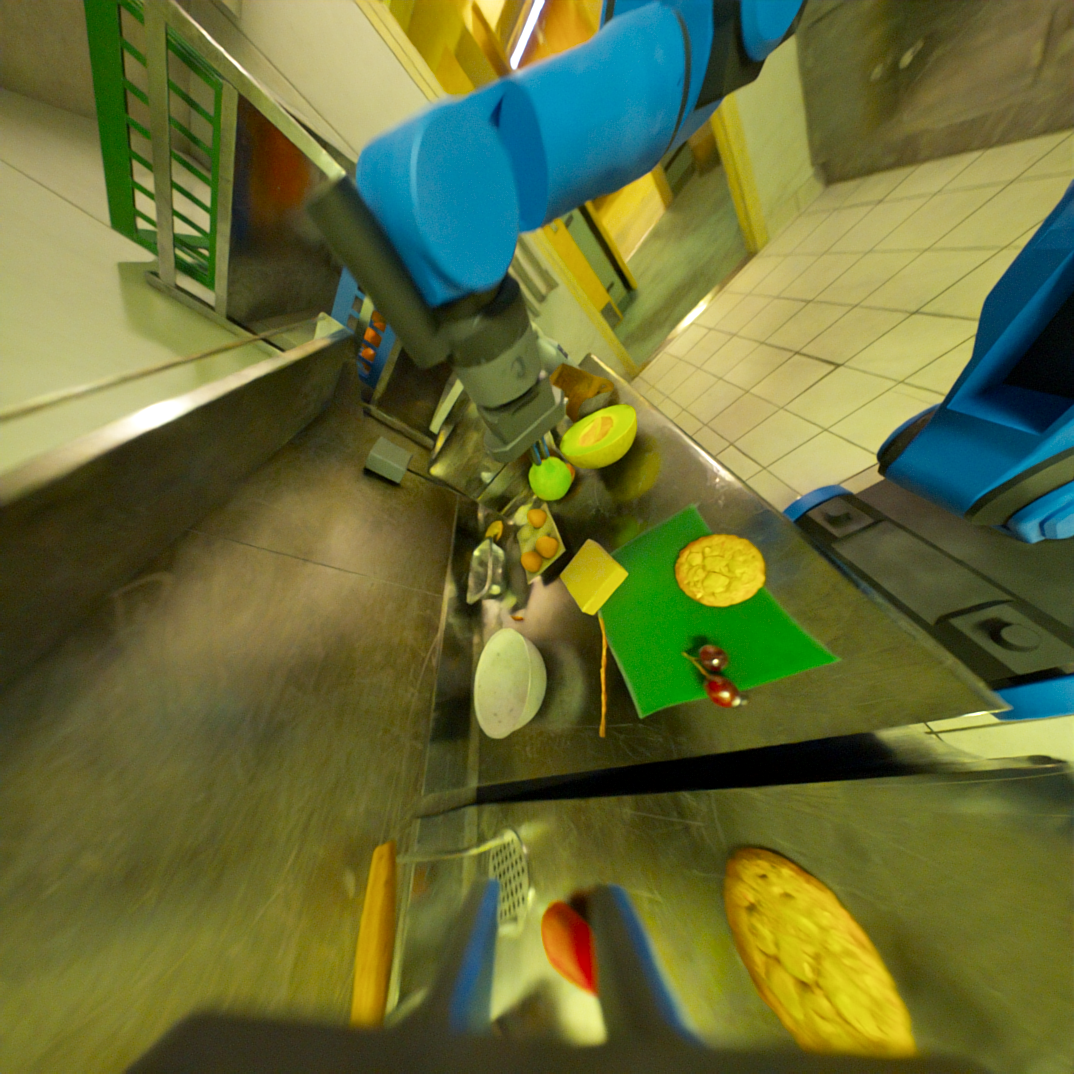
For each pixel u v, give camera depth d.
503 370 0.225
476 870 0.389
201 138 1.076
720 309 1.617
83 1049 0.201
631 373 1.979
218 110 0.497
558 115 0.154
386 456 0.733
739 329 1.448
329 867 0.326
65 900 0.225
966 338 0.785
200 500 0.412
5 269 0.452
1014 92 0.782
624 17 0.156
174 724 0.311
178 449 0.319
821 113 1.160
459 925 0.056
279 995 0.262
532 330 0.231
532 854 0.336
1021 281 0.247
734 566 0.275
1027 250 0.239
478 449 0.607
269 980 0.263
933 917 0.146
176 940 0.245
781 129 1.237
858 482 0.847
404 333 0.191
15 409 0.219
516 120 0.161
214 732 0.327
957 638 0.513
